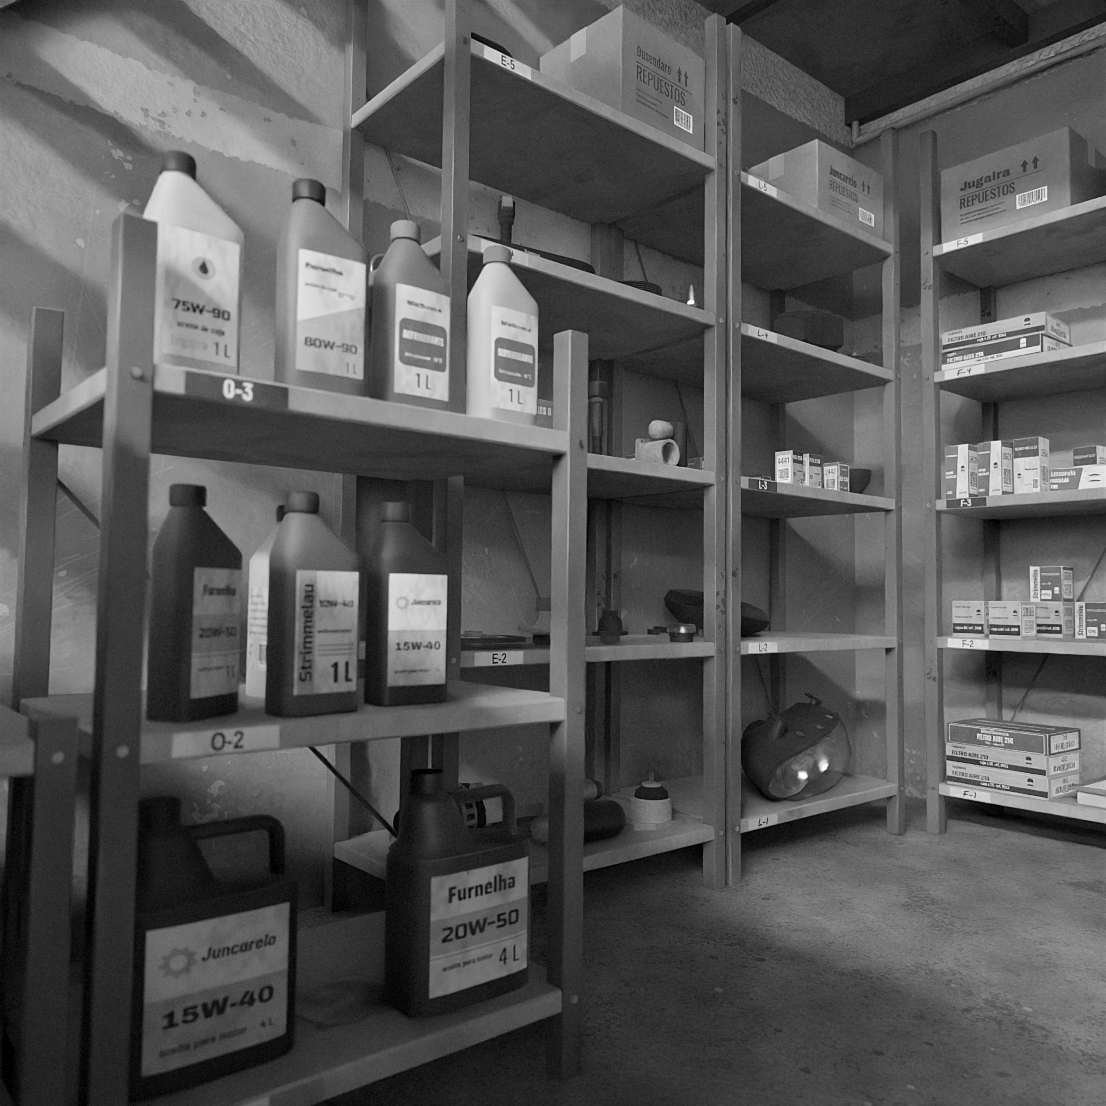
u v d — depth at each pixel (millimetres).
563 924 1210
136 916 936
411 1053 1059
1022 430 2791
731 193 2120
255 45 1849
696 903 1921
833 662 3097
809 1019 1394
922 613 3008
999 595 2793
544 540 2294
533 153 2021
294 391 994
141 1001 931
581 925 1229
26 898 819
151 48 1717
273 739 964
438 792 1169
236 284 1017
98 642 878
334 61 1962
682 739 2598
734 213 2124
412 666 1128
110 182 1662
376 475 1497
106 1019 849
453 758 1572
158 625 958
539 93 1781
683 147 2020
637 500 2387
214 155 1787
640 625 2504
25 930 817
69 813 835
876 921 1825
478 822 1778
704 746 2038
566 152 2015
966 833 2532
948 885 2064
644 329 2102
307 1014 1128
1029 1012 1427
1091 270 2663
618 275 2418
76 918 1585
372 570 1133
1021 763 2366
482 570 2168
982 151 2923
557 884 1222
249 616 1217
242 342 1810
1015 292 2825
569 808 1223
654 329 2101
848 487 2499
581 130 1919
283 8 1891
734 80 2141
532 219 2305
